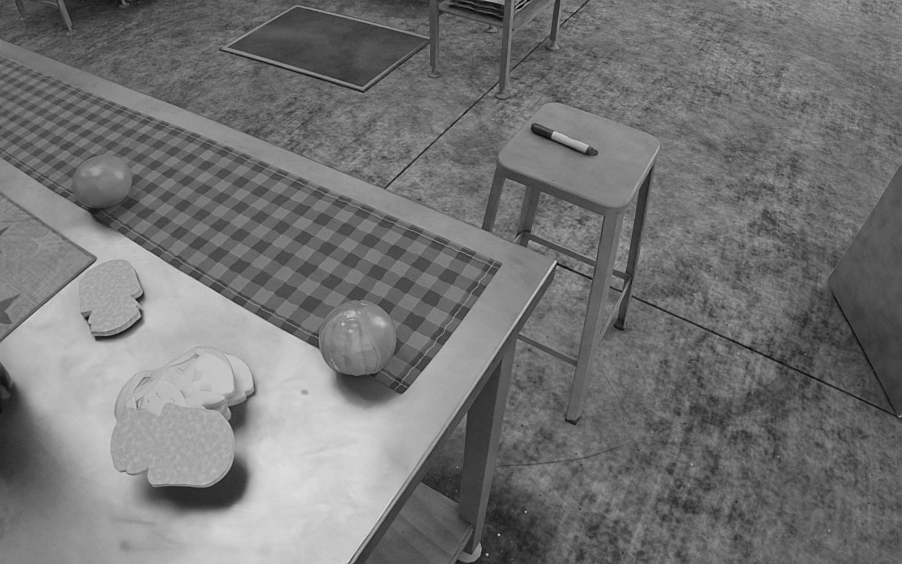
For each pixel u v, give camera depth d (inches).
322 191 27.34
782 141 92.10
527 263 24.46
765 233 77.35
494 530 51.87
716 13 125.37
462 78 102.27
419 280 23.78
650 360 63.87
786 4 132.28
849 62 113.30
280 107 96.33
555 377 62.52
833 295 70.07
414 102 97.01
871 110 100.55
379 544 41.93
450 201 80.70
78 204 26.91
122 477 18.15
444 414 19.91
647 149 46.31
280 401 20.17
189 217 26.20
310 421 19.69
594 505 53.29
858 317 64.59
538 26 116.75
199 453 17.36
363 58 106.58
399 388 20.53
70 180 28.15
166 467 17.06
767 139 92.29
